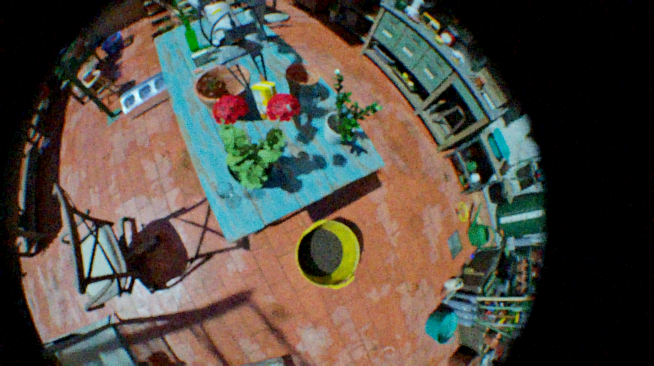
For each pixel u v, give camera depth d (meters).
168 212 1.414
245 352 1.292
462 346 1.278
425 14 0.768
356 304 1.375
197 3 0.242
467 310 1.025
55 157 1.434
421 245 1.459
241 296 1.356
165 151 1.481
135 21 1.895
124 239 1.254
